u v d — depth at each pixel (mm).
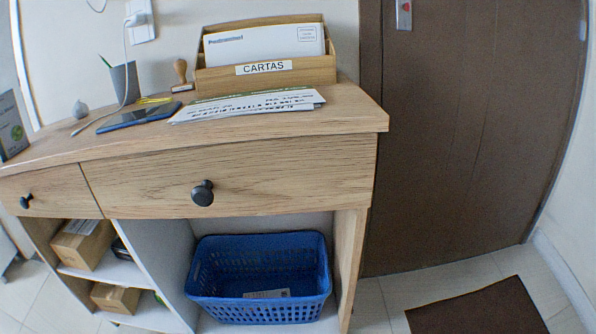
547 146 702
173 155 341
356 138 337
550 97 597
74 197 376
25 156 346
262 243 816
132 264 621
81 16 449
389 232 875
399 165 733
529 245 972
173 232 676
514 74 570
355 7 508
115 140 322
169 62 558
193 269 696
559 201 796
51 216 404
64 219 656
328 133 321
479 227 900
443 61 570
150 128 343
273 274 880
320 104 360
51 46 471
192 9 494
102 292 689
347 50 564
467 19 503
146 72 564
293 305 635
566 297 646
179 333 693
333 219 772
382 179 757
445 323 763
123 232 447
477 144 699
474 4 477
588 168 603
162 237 610
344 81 484
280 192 378
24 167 324
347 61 578
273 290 839
